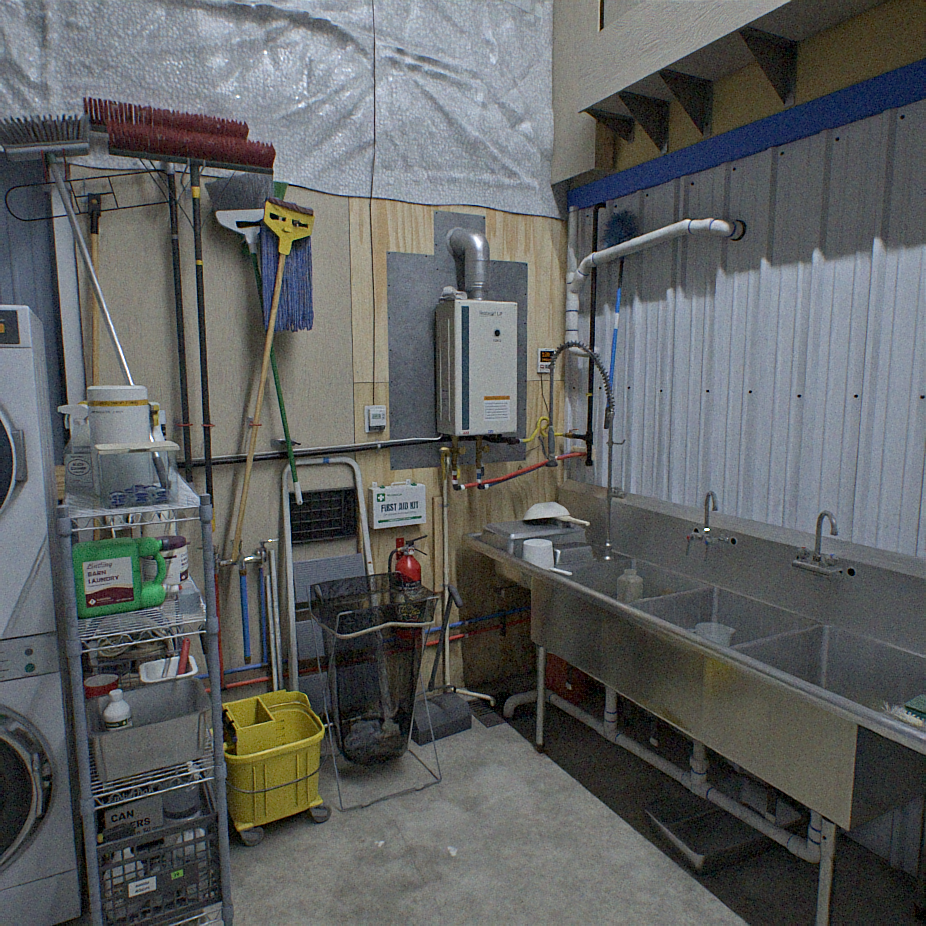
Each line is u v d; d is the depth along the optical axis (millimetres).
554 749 3287
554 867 2509
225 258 3079
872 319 2430
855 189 2471
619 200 3535
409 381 3555
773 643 2438
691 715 2372
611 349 3670
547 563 3247
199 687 2141
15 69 2618
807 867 2505
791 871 2485
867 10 2368
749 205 2862
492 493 3868
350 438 3446
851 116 2427
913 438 2354
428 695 3830
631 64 2938
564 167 3673
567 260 3911
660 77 2907
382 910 2311
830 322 2587
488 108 3526
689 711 2380
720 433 3073
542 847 2614
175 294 2935
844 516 2591
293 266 3026
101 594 1931
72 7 2701
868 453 2486
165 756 1971
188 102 2899
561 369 3985
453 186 3530
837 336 2567
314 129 3156
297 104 3091
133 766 1933
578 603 2891
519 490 3949
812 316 2629
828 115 2499
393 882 2438
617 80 3019
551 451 3505
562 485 3993
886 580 2367
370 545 3564
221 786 1993
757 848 2551
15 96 2642
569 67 3582
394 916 2286
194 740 2003
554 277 3889
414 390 3574
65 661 2436
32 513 2063
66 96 2733
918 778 2023
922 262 2289
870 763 1896
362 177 3309
